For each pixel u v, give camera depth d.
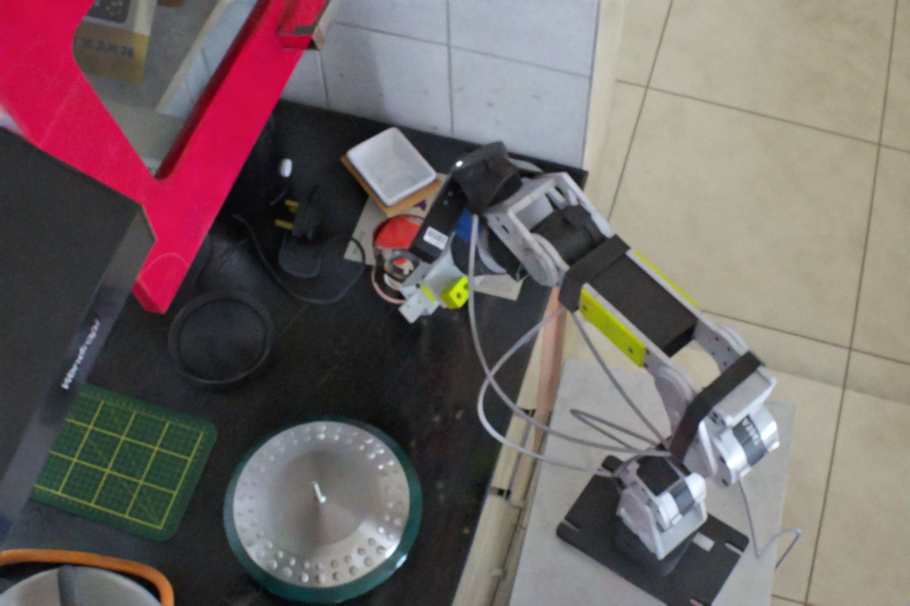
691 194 2.758
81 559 1.404
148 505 1.470
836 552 2.304
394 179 1.699
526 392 1.852
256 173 1.619
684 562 1.407
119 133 0.832
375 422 1.529
